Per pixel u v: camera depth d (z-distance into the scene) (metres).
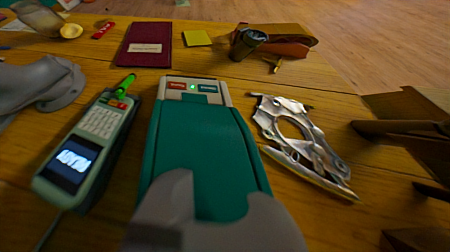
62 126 0.251
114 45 0.419
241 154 0.142
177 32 0.454
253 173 0.131
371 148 0.205
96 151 0.182
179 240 0.059
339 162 0.192
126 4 1.934
